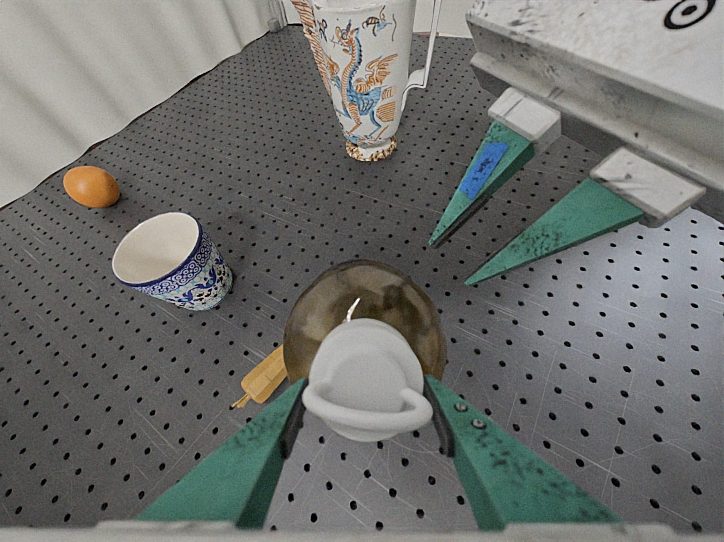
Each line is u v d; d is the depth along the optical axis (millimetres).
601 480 216
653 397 240
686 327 266
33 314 377
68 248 440
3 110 481
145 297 368
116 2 551
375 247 364
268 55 755
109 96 599
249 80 686
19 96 493
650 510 204
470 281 116
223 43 760
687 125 69
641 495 209
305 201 428
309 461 247
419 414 73
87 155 590
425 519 217
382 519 220
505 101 108
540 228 100
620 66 72
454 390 263
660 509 204
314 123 543
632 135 82
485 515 50
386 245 363
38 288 402
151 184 504
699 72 63
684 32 65
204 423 275
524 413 246
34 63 492
